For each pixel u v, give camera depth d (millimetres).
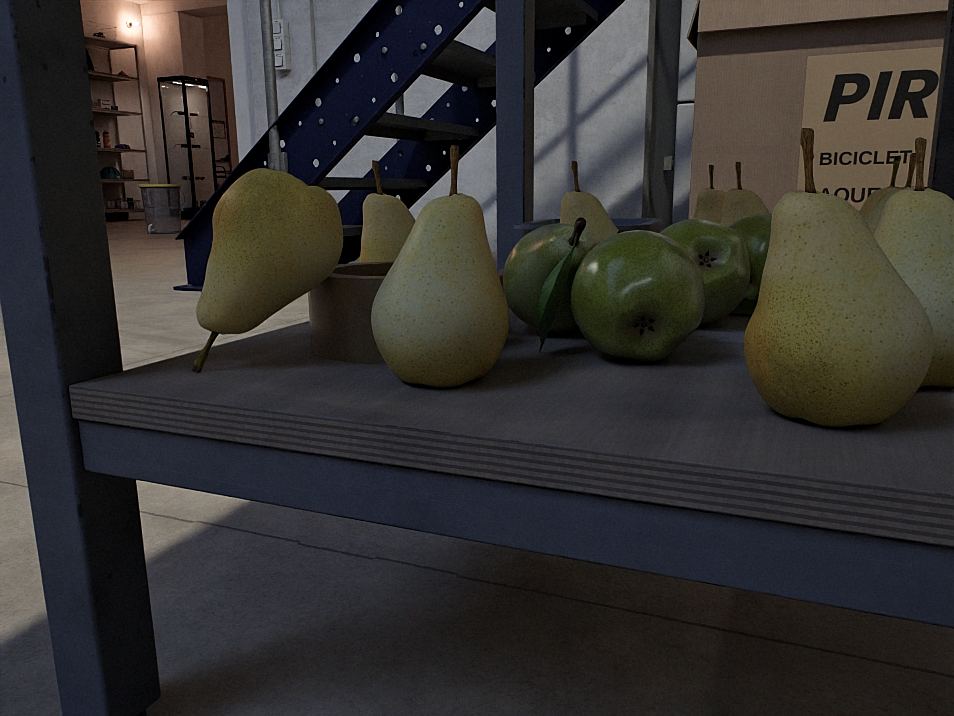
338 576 642
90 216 397
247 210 387
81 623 425
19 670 520
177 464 376
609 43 3452
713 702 479
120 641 437
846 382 287
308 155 2287
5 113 366
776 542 268
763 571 272
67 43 378
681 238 502
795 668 512
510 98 977
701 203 796
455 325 352
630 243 403
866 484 250
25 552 692
